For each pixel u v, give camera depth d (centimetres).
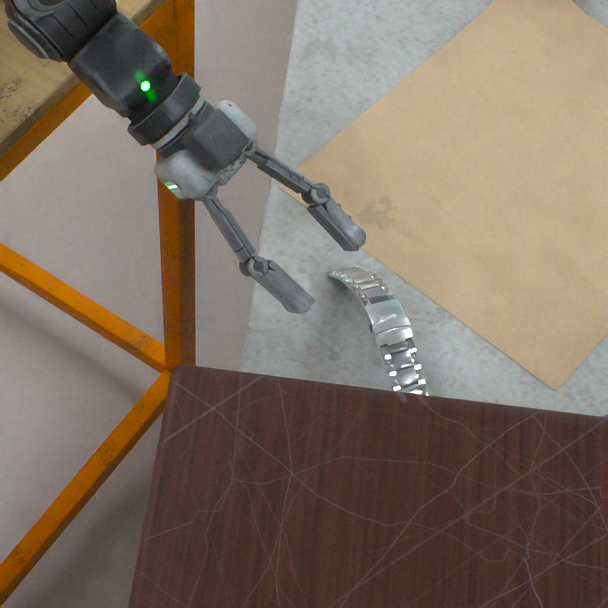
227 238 72.1
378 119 90.0
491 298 82.4
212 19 197.2
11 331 164.3
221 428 35.8
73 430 157.3
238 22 197.2
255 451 35.5
